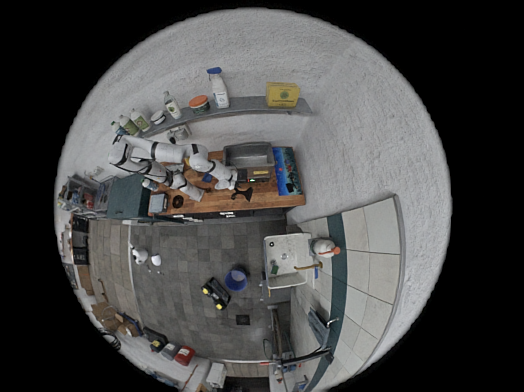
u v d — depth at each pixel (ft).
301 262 3.428
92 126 0.867
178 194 3.176
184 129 2.399
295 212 4.356
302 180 3.498
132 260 5.106
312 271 2.684
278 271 3.702
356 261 1.311
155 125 1.770
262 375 2.962
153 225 5.673
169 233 5.559
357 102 0.948
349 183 1.587
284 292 3.820
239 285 4.559
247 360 3.534
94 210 3.197
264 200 3.074
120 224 5.733
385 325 0.399
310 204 3.100
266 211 5.057
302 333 2.744
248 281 4.961
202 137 2.983
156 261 4.948
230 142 3.354
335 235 1.895
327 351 1.114
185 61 0.875
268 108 1.718
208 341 3.960
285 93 1.469
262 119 2.571
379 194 1.023
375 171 1.042
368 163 1.137
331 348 1.109
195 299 4.696
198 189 2.963
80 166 1.643
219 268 5.129
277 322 3.083
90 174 2.430
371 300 0.834
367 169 1.174
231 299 4.731
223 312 4.538
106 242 5.356
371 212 1.097
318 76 1.290
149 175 1.352
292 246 3.901
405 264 0.553
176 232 5.572
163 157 1.063
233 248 5.366
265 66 1.233
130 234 5.529
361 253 1.234
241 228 5.586
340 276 1.632
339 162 1.764
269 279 3.536
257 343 3.972
